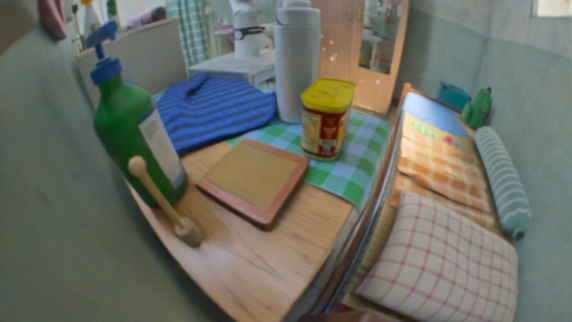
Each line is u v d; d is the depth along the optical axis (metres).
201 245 0.163
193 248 0.160
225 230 0.177
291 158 0.230
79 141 0.132
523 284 0.189
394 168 0.697
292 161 0.227
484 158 0.647
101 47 0.087
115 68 0.103
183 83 0.538
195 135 0.285
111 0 0.244
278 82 0.280
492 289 0.181
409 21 1.352
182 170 0.208
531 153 0.381
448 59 1.325
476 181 0.580
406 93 1.383
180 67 0.565
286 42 0.225
